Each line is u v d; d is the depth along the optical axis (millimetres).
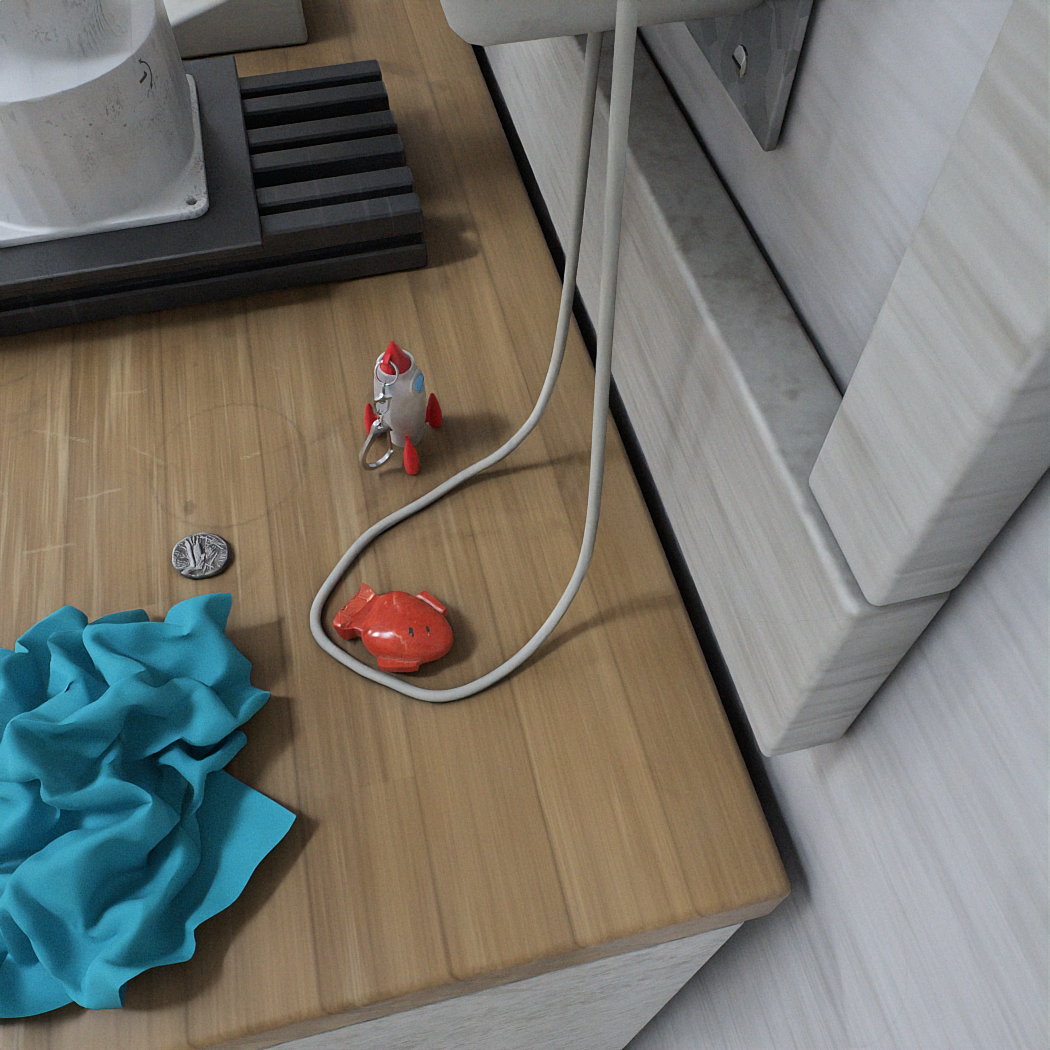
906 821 283
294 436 474
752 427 263
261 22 652
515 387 492
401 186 522
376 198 524
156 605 420
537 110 442
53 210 472
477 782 376
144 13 466
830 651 244
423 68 656
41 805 347
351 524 444
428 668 403
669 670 403
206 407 484
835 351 271
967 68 194
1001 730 227
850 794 319
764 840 364
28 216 475
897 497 203
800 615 256
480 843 363
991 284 160
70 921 333
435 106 631
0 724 341
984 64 189
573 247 356
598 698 396
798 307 288
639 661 406
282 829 356
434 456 467
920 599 230
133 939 319
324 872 357
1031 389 162
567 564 433
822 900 363
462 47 671
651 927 347
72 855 324
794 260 284
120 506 450
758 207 302
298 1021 331
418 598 411
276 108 560
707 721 391
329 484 457
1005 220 154
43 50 432
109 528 443
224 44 658
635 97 345
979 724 236
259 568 431
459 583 427
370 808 370
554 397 489
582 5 244
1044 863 221
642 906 350
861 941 334
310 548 437
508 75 490
